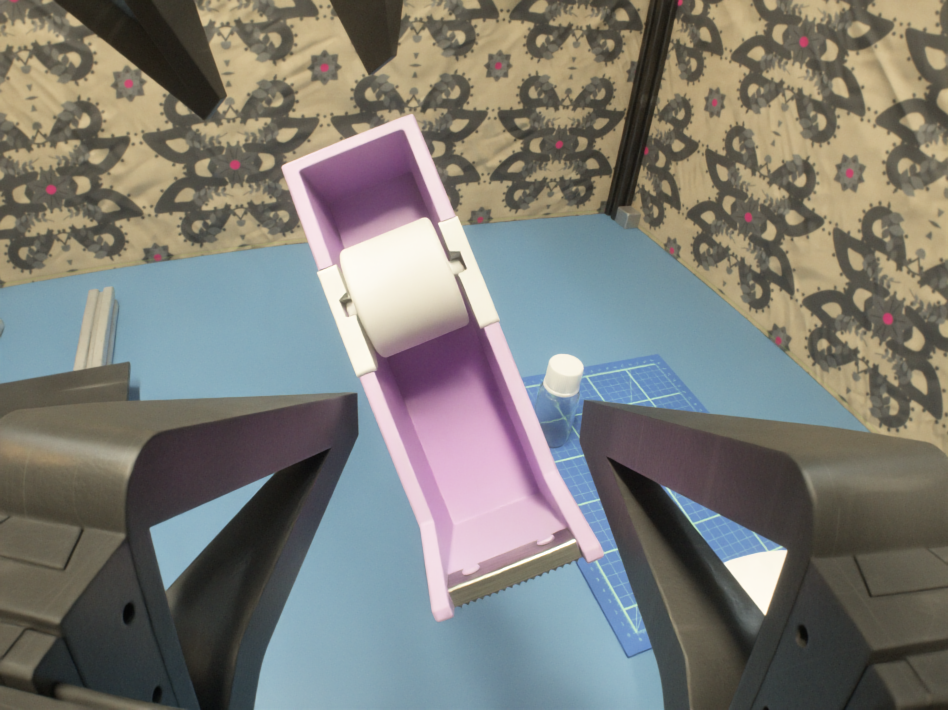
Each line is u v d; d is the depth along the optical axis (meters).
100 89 0.595
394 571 0.439
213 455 0.067
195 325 0.650
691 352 0.698
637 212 0.942
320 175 0.134
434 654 0.390
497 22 0.729
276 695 0.353
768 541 0.482
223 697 0.072
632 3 0.775
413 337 0.124
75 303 0.661
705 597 0.083
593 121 0.874
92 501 0.051
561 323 0.720
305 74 0.682
